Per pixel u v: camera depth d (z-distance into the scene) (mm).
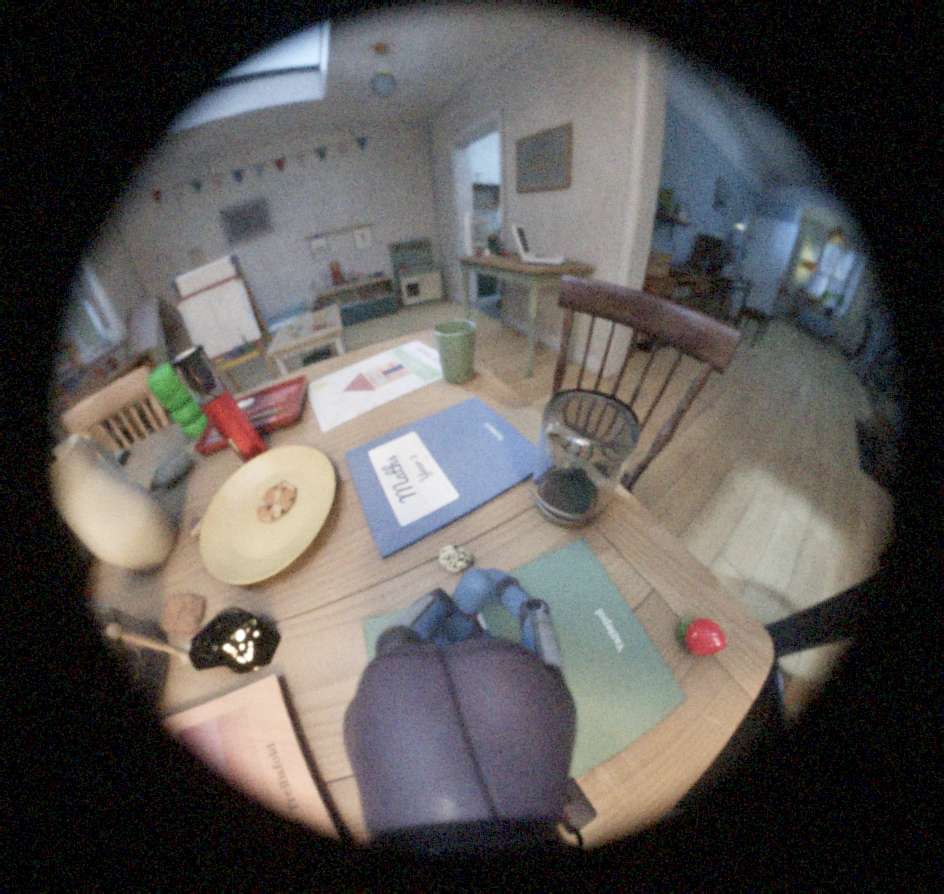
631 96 734
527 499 296
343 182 2389
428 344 639
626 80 688
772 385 1828
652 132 824
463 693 56
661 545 236
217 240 1996
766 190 2412
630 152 951
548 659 92
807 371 2113
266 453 336
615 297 533
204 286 1218
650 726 113
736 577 742
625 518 266
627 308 523
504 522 277
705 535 911
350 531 270
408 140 2376
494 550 252
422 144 2480
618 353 1791
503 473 320
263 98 1030
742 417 1487
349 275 3165
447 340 424
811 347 2888
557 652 99
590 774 98
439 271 3461
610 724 122
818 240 3197
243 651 146
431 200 3041
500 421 394
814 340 3259
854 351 2870
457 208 2688
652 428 1456
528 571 228
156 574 193
